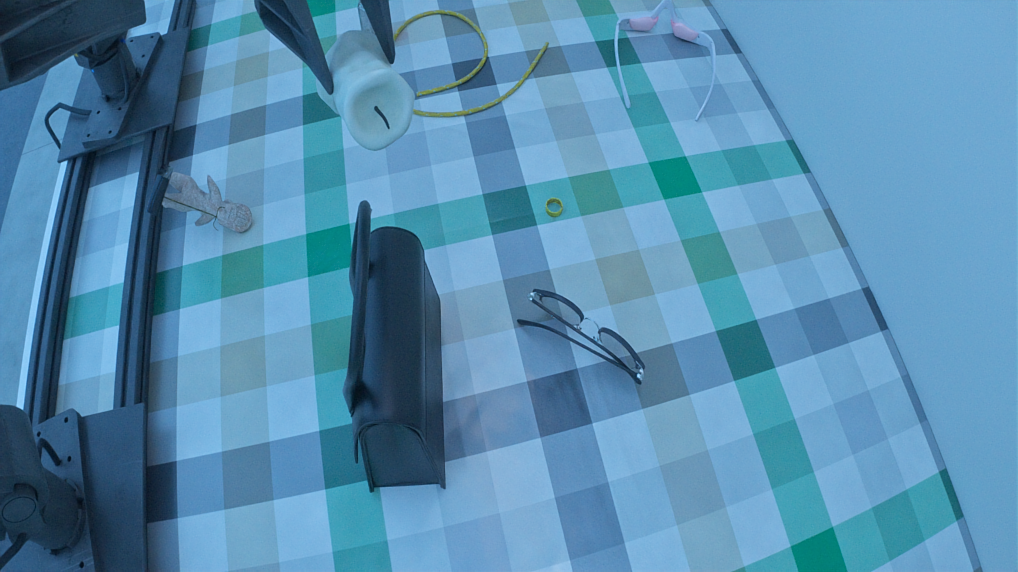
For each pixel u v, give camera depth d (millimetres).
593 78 816
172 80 758
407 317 492
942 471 568
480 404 598
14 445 380
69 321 621
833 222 718
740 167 752
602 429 589
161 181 584
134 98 737
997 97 433
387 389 456
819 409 602
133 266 625
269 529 531
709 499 558
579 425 591
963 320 525
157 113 728
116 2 239
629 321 645
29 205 1846
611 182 731
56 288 607
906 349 621
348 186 718
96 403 576
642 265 677
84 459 508
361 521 540
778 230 708
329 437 576
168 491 540
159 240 677
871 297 669
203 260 665
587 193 722
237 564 513
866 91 614
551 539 539
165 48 792
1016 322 453
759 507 554
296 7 359
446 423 588
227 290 647
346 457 568
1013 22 393
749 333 642
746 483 566
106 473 507
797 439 587
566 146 755
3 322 1618
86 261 660
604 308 651
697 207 718
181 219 692
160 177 582
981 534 516
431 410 526
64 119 2051
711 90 779
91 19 234
